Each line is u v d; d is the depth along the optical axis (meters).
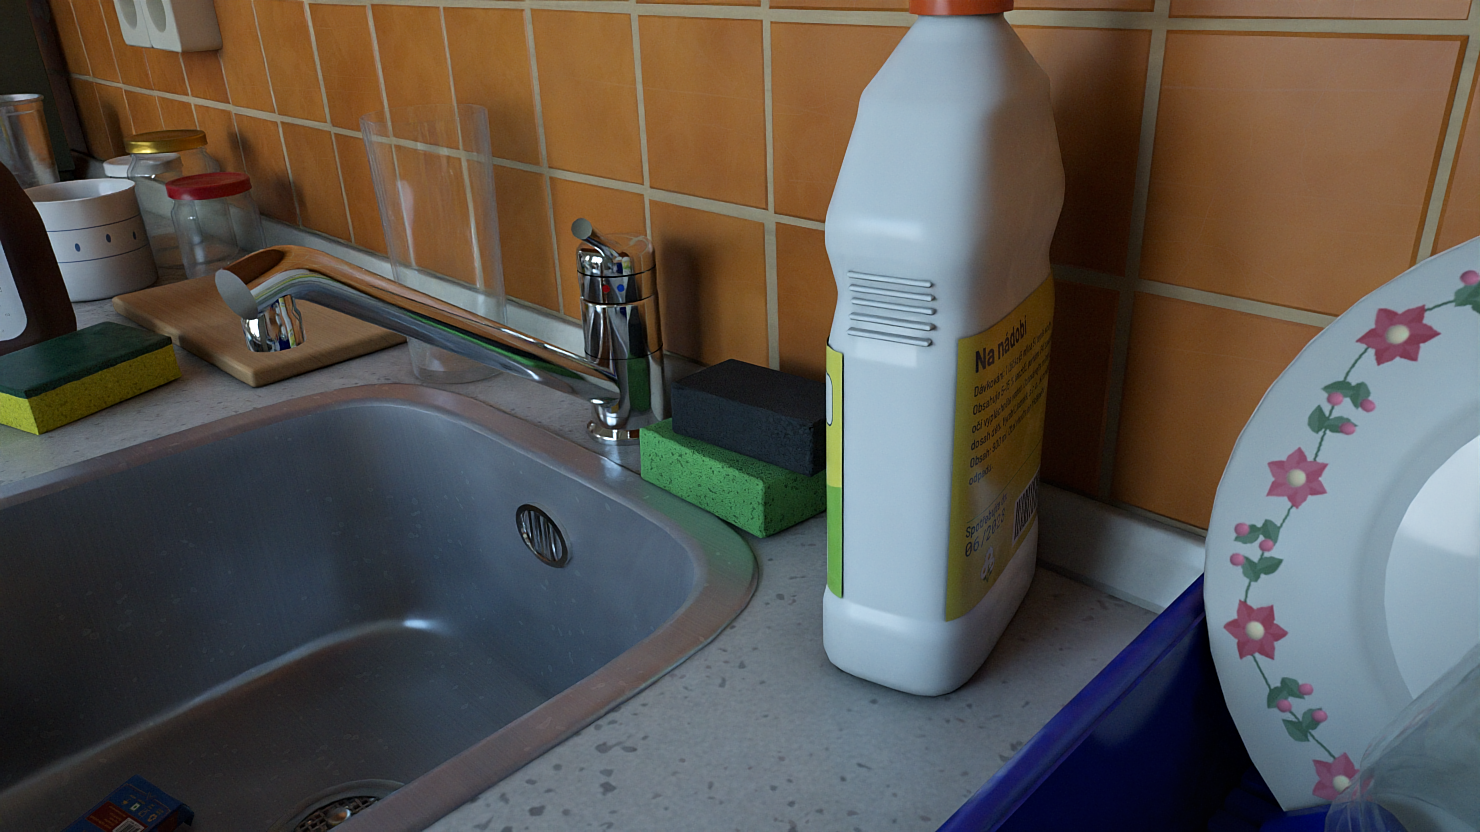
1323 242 0.383
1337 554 0.292
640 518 0.553
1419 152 0.354
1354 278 0.380
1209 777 0.327
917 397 0.360
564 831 0.356
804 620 0.459
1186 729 0.310
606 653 0.616
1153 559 0.459
